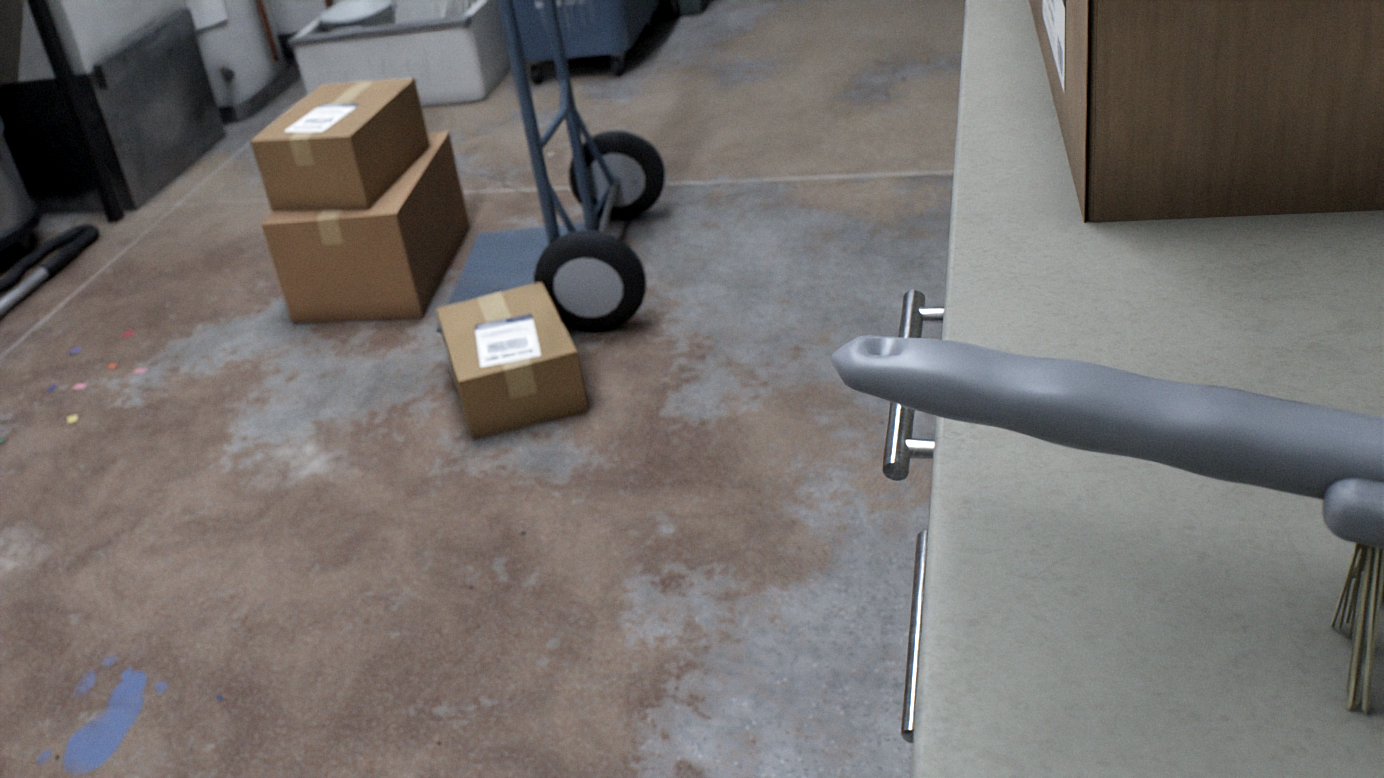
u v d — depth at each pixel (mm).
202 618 1750
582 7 3231
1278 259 465
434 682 1522
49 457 2280
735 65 3154
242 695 1590
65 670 1728
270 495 1980
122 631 1771
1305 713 301
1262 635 323
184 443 2197
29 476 2237
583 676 1467
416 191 2391
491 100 3414
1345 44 454
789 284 2135
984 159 597
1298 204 486
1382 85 455
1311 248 466
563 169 2848
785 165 2558
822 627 1437
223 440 2170
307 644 1644
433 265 2455
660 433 1853
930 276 2040
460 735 1436
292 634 1669
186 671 1659
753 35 3320
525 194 2778
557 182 2791
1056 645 337
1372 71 454
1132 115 495
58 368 2612
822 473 1676
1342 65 457
